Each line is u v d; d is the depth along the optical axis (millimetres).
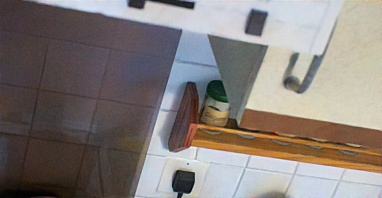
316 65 843
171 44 1229
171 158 1358
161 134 1327
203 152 1363
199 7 674
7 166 1318
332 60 898
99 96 1266
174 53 1239
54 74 1228
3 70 1210
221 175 1400
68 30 1187
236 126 1288
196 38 1229
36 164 1324
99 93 1263
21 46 1191
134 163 1355
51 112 1268
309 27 702
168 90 1278
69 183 1359
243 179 1414
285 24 696
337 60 899
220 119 1248
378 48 898
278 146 1295
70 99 1259
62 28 1184
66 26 1183
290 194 1453
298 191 1451
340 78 914
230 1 675
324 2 689
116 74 1245
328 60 897
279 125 939
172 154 1356
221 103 1309
